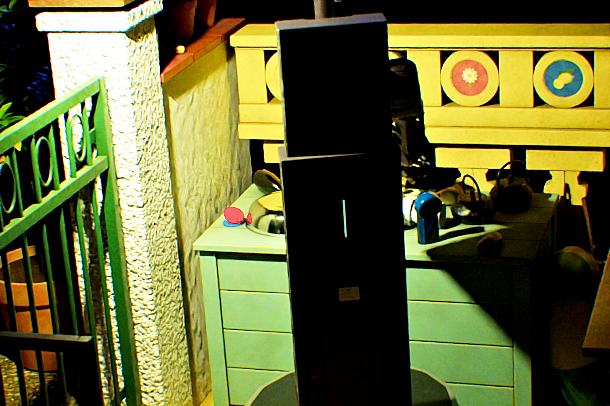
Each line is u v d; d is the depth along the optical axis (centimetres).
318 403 340.4
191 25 413.8
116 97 363.6
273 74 428.5
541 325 395.8
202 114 413.7
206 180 418.7
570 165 412.6
